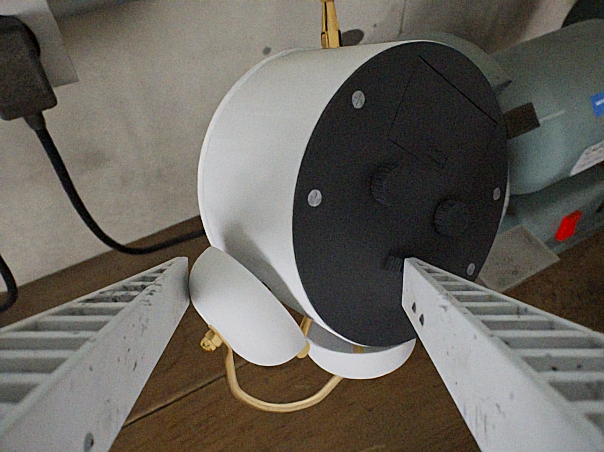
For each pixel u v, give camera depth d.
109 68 0.372
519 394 0.089
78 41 0.348
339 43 0.191
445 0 0.496
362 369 0.201
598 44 0.391
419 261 0.177
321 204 0.153
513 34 0.590
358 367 0.201
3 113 0.287
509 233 0.362
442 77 0.174
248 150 0.170
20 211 0.420
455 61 0.175
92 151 0.414
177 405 0.406
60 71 0.308
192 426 0.396
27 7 0.275
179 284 0.171
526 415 0.086
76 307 0.126
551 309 0.464
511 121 0.291
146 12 0.357
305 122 0.151
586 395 0.086
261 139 0.166
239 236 0.180
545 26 0.611
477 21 0.542
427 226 0.186
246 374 0.423
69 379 0.088
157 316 0.144
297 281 0.158
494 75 0.314
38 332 0.108
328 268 0.160
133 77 0.387
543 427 0.080
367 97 0.155
